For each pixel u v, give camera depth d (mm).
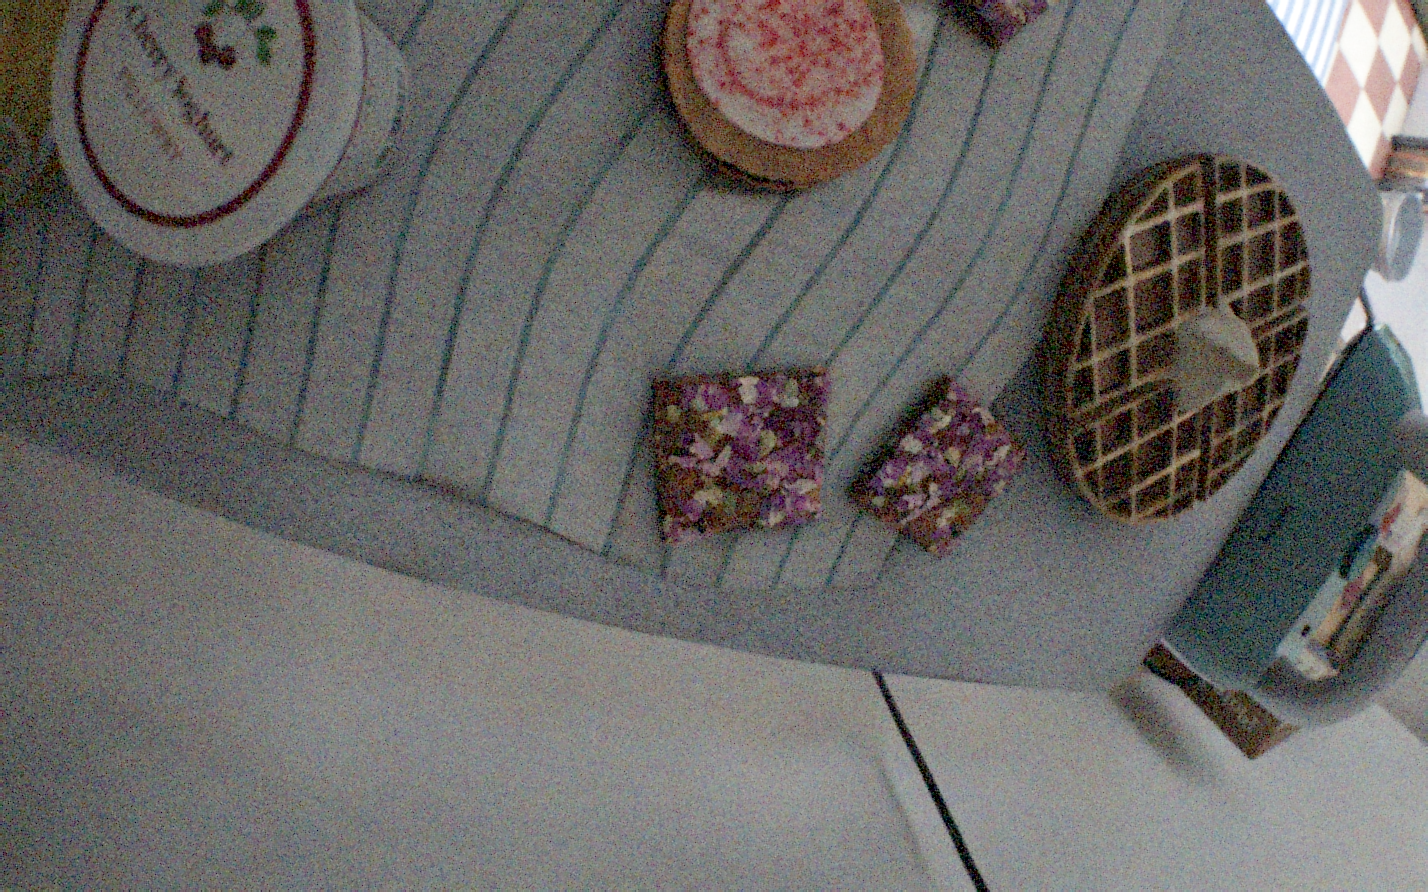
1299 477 317
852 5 140
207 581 212
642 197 162
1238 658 318
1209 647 332
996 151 185
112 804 112
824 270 187
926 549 243
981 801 344
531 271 162
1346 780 607
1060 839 333
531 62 136
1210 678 328
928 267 197
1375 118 1301
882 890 254
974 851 300
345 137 92
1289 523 313
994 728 429
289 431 155
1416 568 253
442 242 150
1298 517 310
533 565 203
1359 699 261
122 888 95
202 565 216
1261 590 316
